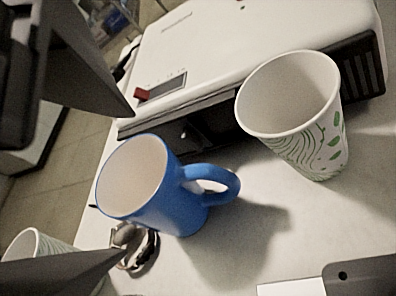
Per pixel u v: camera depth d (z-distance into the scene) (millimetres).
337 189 252
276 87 246
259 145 329
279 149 214
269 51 252
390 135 248
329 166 239
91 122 2487
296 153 213
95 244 418
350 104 286
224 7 342
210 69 294
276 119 266
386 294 179
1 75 69
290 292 221
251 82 236
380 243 214
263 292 232
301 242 248
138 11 1673
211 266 288
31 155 2500
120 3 1659
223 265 281
